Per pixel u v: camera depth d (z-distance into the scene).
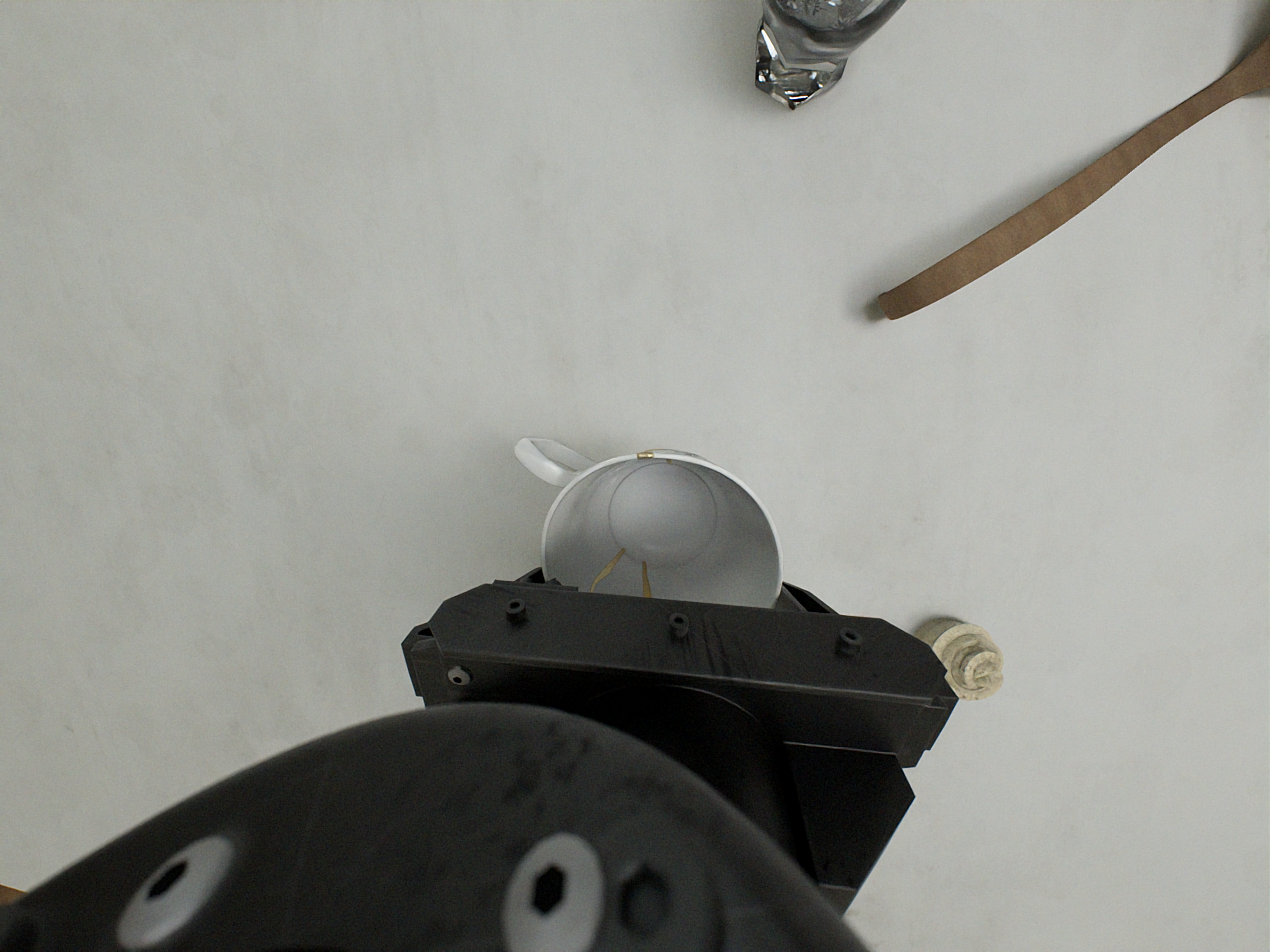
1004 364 0.255
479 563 0.284
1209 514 0.265
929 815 0.303
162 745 0.313
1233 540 0.267
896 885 0.313
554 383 0.264
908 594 0.279
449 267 0.256
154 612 0.297
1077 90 0.232
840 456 0.266
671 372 0.261
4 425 0.279
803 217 0.246
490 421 0.269
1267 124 0.232
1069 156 0.237
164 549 0.289
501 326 0.260
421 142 0.246
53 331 0.269
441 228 0.253
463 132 0.244
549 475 0.142
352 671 0.299
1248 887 0.305
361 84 0.242
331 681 0.301
